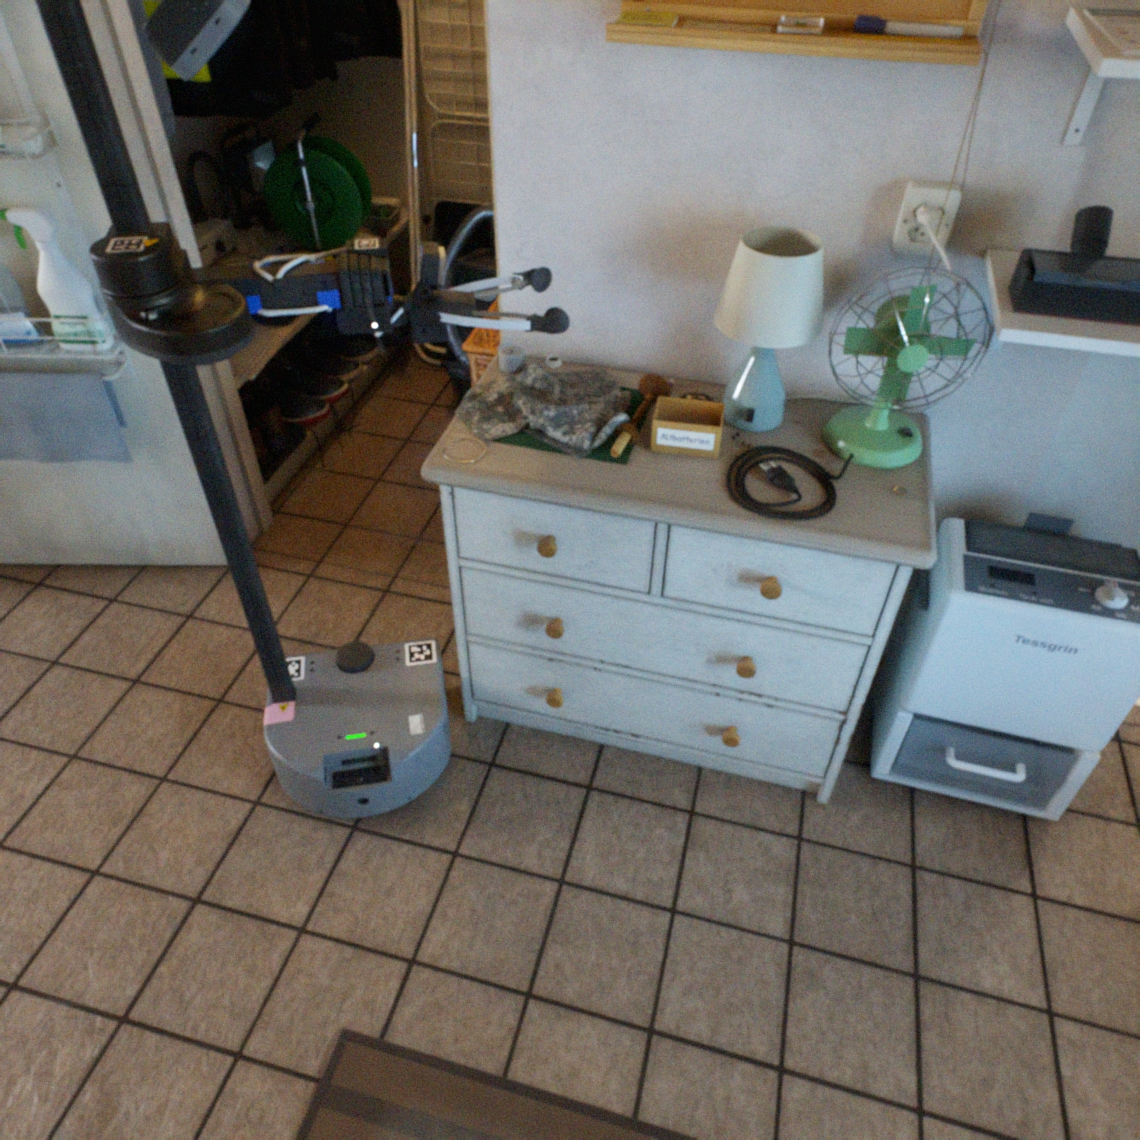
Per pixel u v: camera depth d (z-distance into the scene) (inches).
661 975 59.05
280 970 59.20
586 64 52.95
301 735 65.43
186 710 75.03
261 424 93.60
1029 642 56.69
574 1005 57.60
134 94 64.35
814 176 53.59
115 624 82.36
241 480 86.88
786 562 54.29
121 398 75.16
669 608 59.51
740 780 70.18
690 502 53.44
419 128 107.73
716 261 58.47
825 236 55.64
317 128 112.27
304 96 110.10
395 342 111.58
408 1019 56.91
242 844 65.89
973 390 59.55
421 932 61.07
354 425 106.92
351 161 100.46
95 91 39.53
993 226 52.81
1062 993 58.48
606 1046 55.79
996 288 49.58
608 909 62.31
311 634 81.53
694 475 55.45
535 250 61.33
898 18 47.05
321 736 65.37
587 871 64.40
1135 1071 55.18
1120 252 51.98
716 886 63.62
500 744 72.63
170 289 41.63
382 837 66.37
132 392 74.76
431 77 104.57
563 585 60.74
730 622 58.81
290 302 45.53
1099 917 62.28
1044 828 67.32
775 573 55.08
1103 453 60.04
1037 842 66.45
